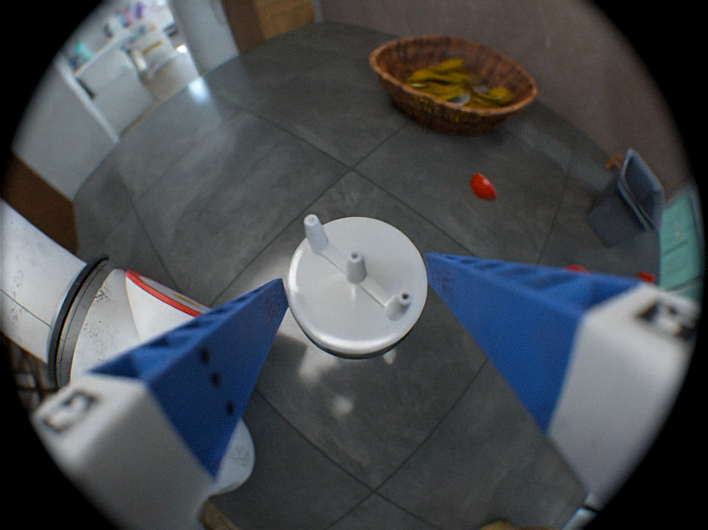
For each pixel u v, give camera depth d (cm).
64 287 9.7
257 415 28.4
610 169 42.8
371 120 47.1
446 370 29.7
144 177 46.0
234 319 6.3
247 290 34.9
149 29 183.3
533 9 31.3
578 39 28.8
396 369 30.2
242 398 5.6
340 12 69.8
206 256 37.3
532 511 19.0
